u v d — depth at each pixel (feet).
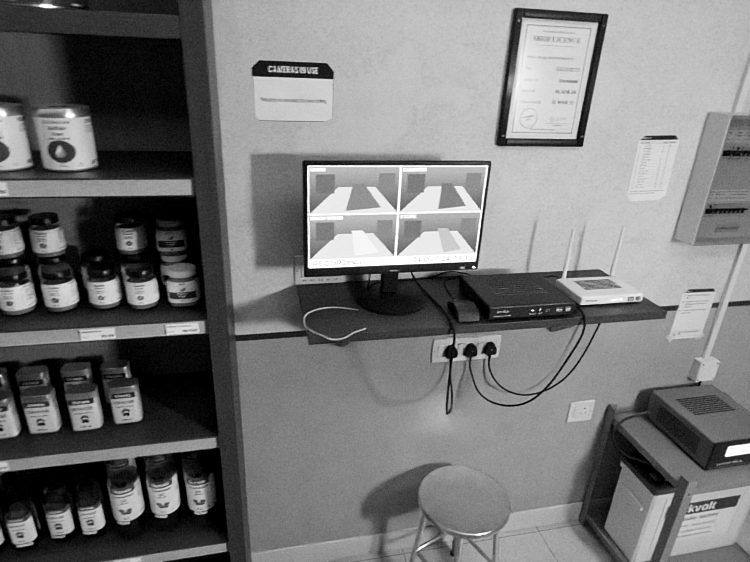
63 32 3.100
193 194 3.631
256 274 5.105
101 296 4.023
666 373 6.891
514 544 7.231
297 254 5.115
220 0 4.130
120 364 4.724
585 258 5.877
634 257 6.020
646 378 6.847
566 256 5.263
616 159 5.461
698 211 5.667
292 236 5.031
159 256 4.787
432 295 5.114
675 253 6.126
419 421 6.299
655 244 6.011
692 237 5.762
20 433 4.394
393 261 4.749
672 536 5.956
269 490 6.220
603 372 6.636
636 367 6.727
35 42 3.943
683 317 6.555
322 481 6.344
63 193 3.444
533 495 7.282
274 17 4.258
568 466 7.200
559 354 6.357
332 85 4.560
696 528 6.741
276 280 5.175
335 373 5.762
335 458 6.244
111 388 4.397
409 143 4.917
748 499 6.737
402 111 4.784
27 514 4.661
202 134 3.483
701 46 5.165
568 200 5.532
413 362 5.932
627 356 6.616
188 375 5.271
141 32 3.185
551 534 7.410
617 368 6.661
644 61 5.098
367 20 4.417
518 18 4.622
